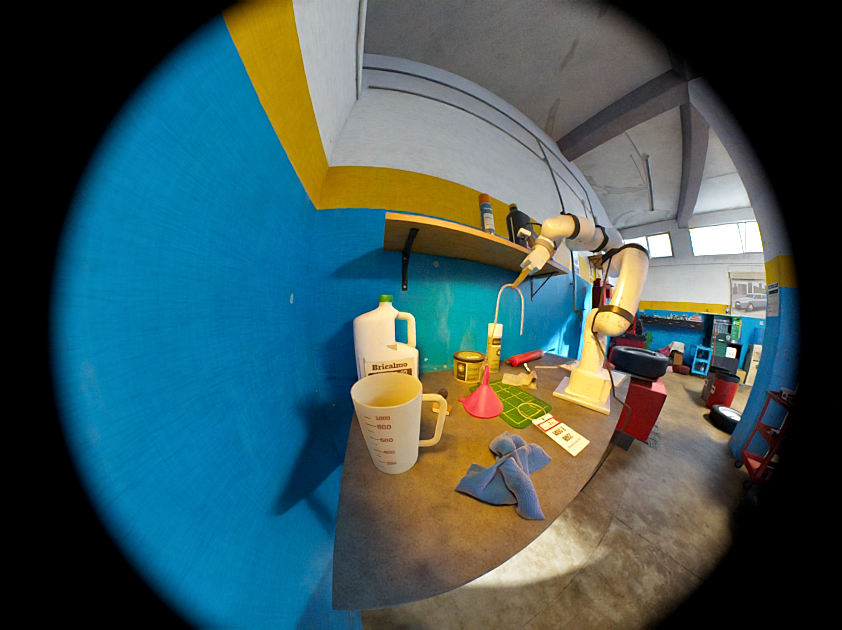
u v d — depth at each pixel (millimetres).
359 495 135
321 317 490
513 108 615
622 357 672
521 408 335
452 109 466
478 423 306
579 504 302
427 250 541
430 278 598
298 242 348
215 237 83
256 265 194
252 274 187
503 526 85
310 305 472
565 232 267
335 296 498
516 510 96
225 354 127
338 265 485
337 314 508
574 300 957
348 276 503
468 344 690
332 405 534
